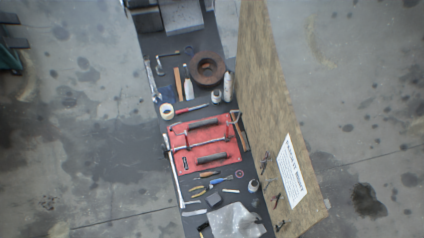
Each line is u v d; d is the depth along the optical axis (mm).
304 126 3083
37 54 3228
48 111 3106
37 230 2832
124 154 3011
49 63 3214
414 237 2818
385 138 3045
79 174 2960
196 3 2427
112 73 3212
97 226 2841
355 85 3178
